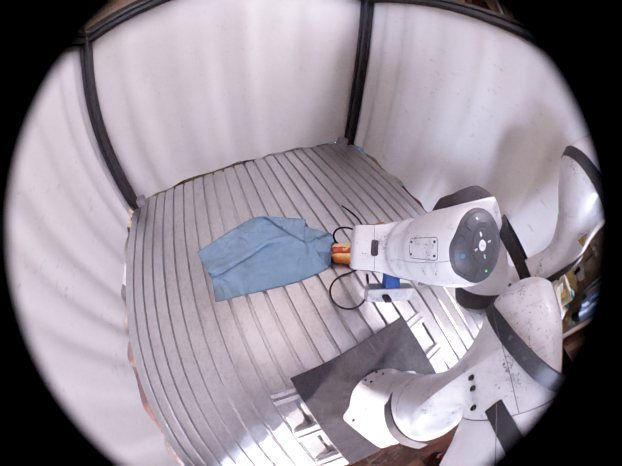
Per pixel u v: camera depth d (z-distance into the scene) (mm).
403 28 349
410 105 559
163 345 360
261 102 651
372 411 210
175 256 534
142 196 634
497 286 153
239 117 660
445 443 385
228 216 625
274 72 567
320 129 864
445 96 403
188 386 300
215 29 330
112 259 406
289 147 882
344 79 693
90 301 236
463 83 315
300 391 306
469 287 187
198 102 527
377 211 667
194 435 205
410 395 156
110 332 267
